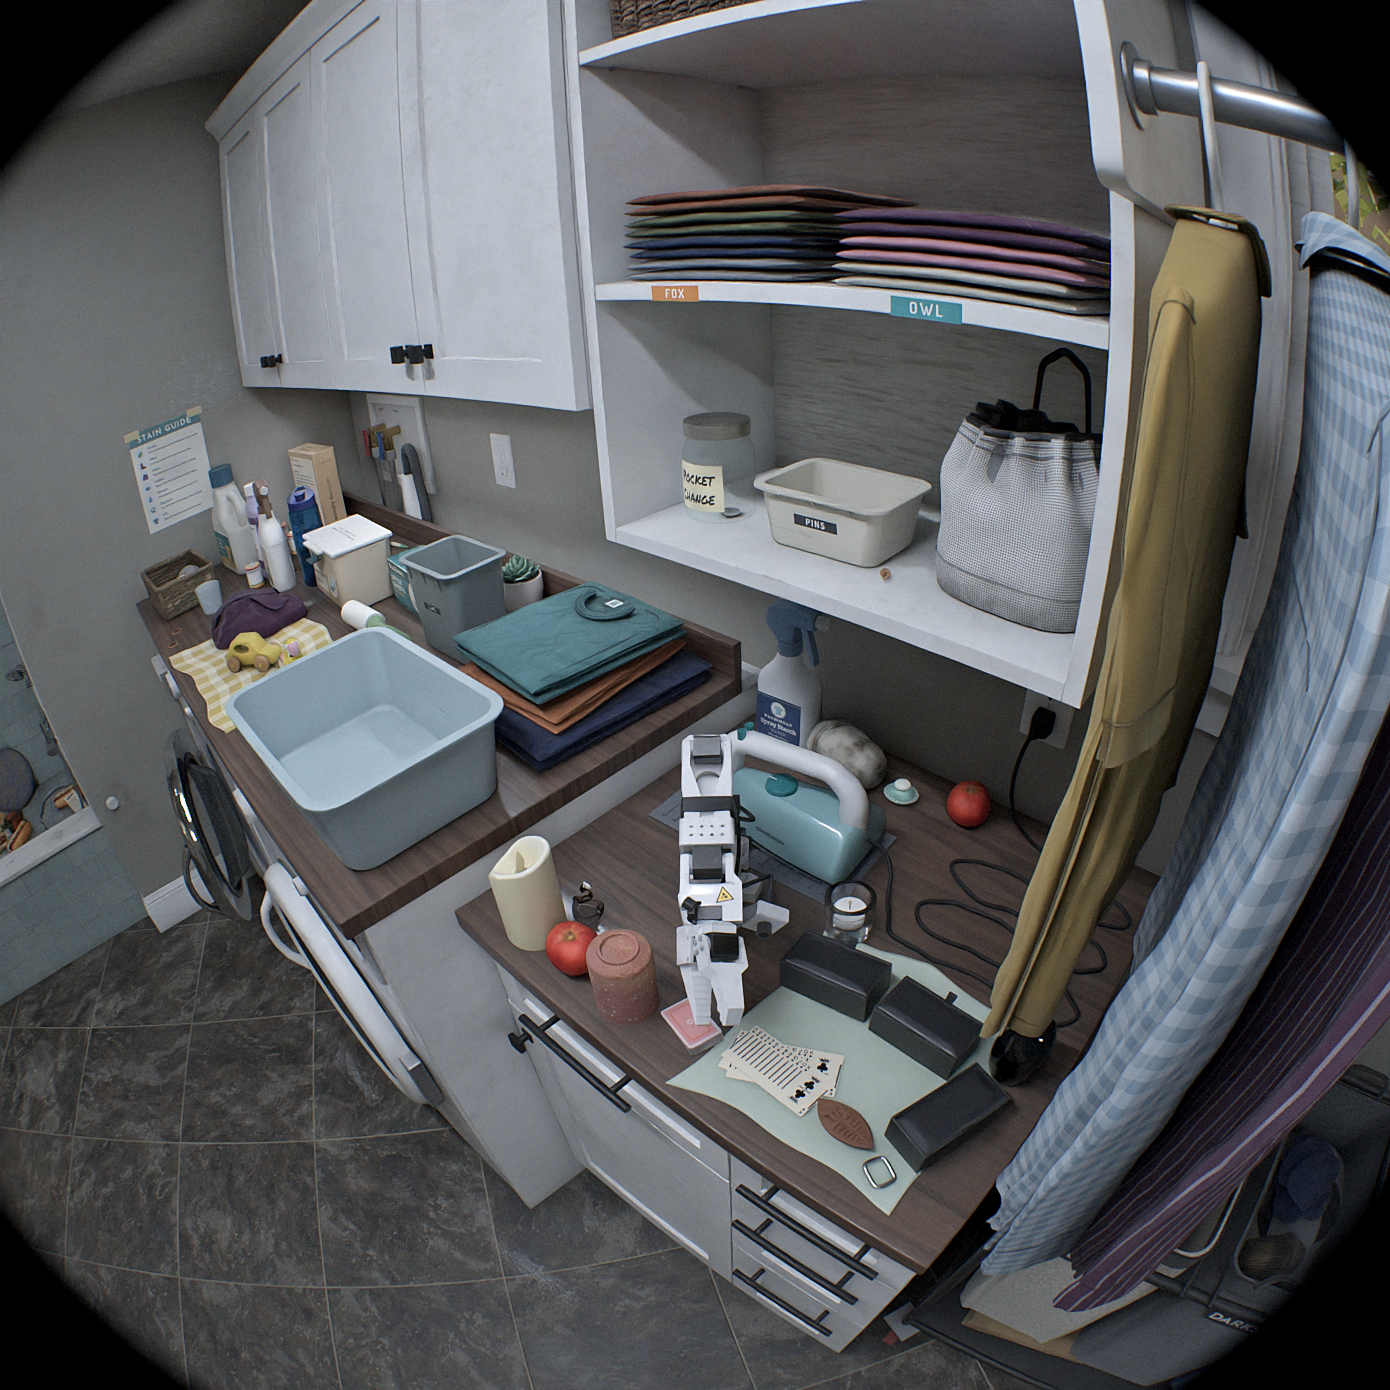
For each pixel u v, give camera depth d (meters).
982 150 0.654
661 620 1.161
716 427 0.842
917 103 0.668
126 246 1.311
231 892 1.642
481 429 1.588
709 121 0.762
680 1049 0.775
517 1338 1.099
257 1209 1.288
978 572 0.679
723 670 1.229
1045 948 0.412
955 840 1.011
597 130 0.671
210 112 1.277
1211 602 0.407
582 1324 1.137
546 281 0.773
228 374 1.701
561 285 0.761
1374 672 0.149
